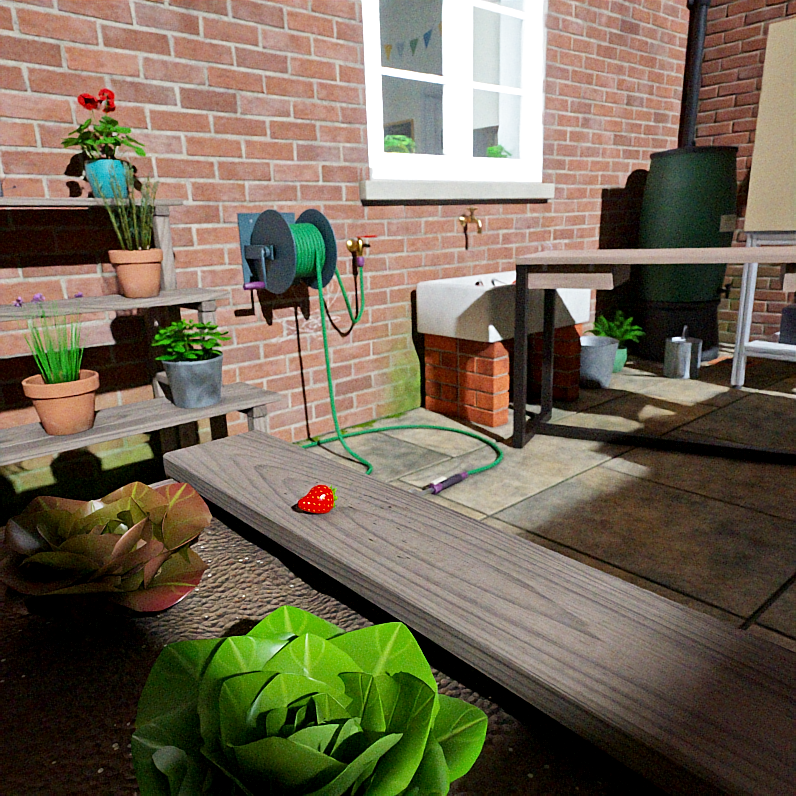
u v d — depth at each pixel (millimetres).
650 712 381
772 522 1957
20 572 548
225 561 678
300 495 695
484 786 405
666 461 2452
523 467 2435
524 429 2622
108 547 558
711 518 1991
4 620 594
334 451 2669
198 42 2242
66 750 449
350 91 2672
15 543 555
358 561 556
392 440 2780
